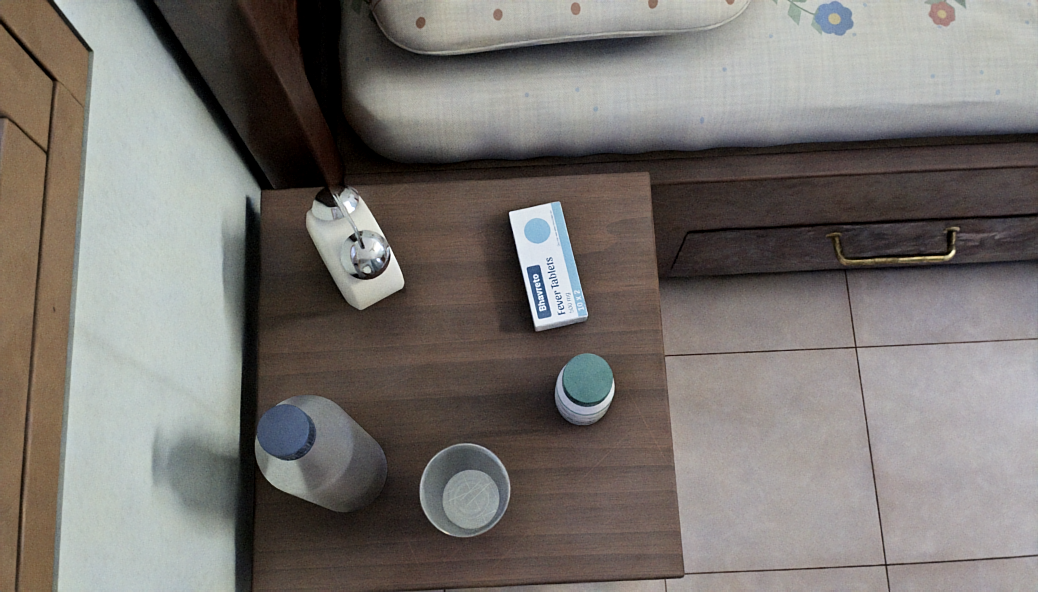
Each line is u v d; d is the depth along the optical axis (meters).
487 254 0.986
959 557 1.438
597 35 1.019
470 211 0.998
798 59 1.073
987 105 1.089
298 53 1.059
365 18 1.096
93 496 0.625
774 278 1.548
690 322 1.531
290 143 0.970
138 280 0.717
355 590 0.906
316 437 0.714
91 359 0.632
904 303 1.535
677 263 1.426
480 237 0.991
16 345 0.543
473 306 0.972
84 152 0.639
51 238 0.589
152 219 0.750
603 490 0.926
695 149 1.147
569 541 0.914
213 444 0.873
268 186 1.113
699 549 1.445
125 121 0.707
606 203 0.998
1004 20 1.089
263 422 0.687
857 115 1.091
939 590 1.427
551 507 0.922
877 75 1.073
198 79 0.880
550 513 0.921
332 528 0.920
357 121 1.100
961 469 1.470
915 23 1.085
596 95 1.072
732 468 1.474
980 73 1.077
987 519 1.451
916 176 1.149
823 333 1.524
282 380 0.956
